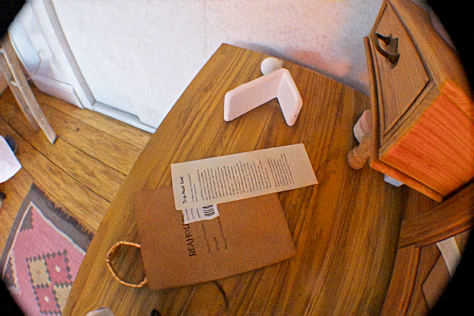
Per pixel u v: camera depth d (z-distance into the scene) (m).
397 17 0.188
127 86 0.970
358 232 0.318
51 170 1.118
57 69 1.061
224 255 0.298
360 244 0.308
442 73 0.092
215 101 0.427
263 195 0.341
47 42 0.844
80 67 1.030
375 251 0.301
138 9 0.568
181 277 0.273
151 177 0.352
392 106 0.193
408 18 0.144
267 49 0.545
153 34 0.649
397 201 0.342
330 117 0.423
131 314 0.250
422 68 0.132
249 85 0.355
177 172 0.355
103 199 1.063
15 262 0.803
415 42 0.147
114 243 0.299
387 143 0.187
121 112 1.264
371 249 0.303
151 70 0.814
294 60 0.539
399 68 0.186
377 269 0.286
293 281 0.285
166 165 0.362
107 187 1.095
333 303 0.265
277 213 0.328
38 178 1.086
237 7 0.467
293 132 0.401
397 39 0.193
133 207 0.328
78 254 0.906
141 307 0.258
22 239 0.884
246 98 0.375
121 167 1.152
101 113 1.321
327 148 0.389
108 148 1.203
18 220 0.934
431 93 0.118
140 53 0.749
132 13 0.588
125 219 0.318
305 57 0.516
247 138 0.391
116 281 0.272
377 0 0.296
